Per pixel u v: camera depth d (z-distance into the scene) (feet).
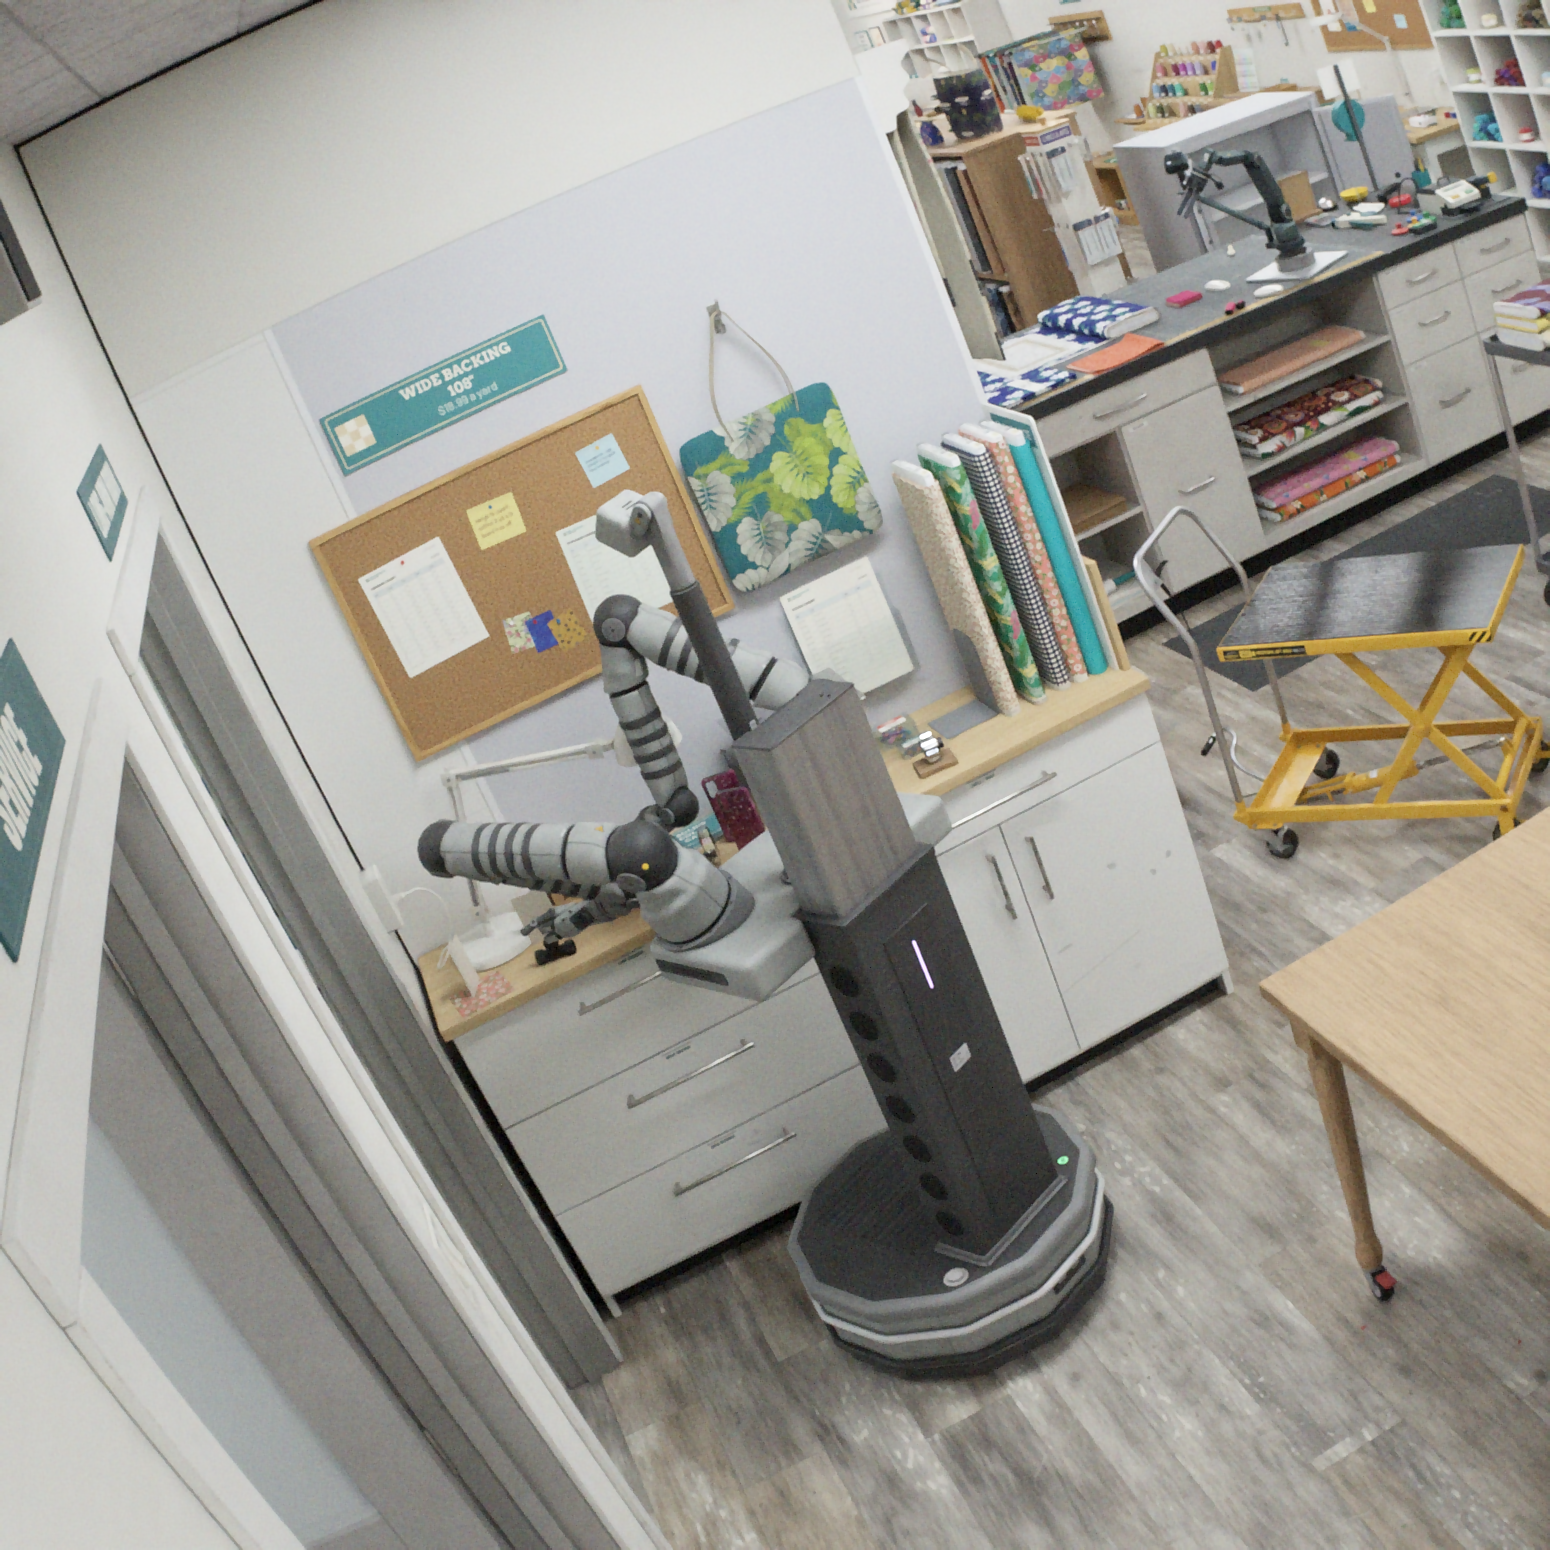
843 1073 12.964
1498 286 20.047
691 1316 12.867
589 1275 12.971
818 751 9.746
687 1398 12.080
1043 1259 10.885
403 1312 6.909
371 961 11.146
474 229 11.587
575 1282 12.342
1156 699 18.699
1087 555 21.204
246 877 7.214
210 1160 6.357
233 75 10.770
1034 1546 9.797
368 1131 7.325
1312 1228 11.242
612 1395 12.374
